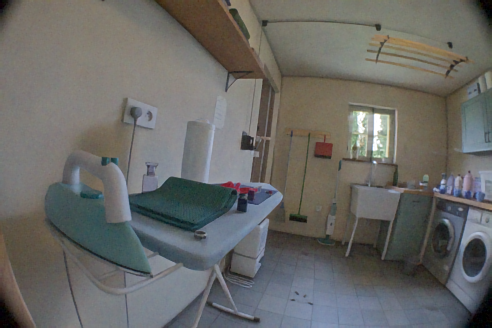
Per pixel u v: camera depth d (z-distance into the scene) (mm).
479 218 822
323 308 1126
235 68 1215
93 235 213
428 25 1010
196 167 713
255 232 1553
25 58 243
